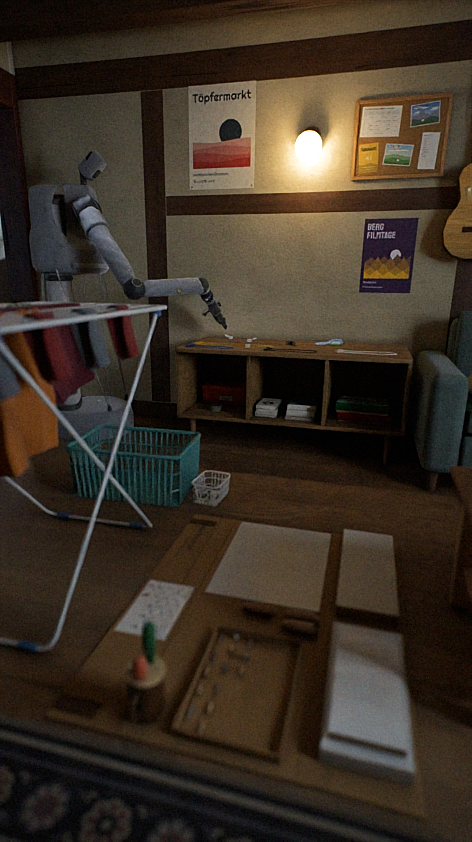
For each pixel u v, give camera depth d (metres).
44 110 3.299
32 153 3.397
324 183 2.976
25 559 1.848
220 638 1.435
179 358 2.894
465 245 2.754
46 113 3.301
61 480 2.555
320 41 2.796
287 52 2.851
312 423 2.818
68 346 1.822
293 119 2.931
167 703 1.229
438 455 2.356
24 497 2.357
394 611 1.520
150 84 3.085
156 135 3.153
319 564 1.819
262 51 2.882
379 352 2.767
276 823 0.969
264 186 3.067
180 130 3.110
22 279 3.610
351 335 3.164
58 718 1.187
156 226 3.304
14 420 1.406
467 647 1.439
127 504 2.295
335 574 1.765
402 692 1.227
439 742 1.148
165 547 1.936
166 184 3.218
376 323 3.106
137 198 3.290
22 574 1.756
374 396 3.219
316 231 3.057
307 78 2.859
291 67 2.864
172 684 1.285
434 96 2.716
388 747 1.069
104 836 0.945
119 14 2.592
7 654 1.391
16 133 3.338
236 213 3.150
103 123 3.221
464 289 2.930
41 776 1.053
